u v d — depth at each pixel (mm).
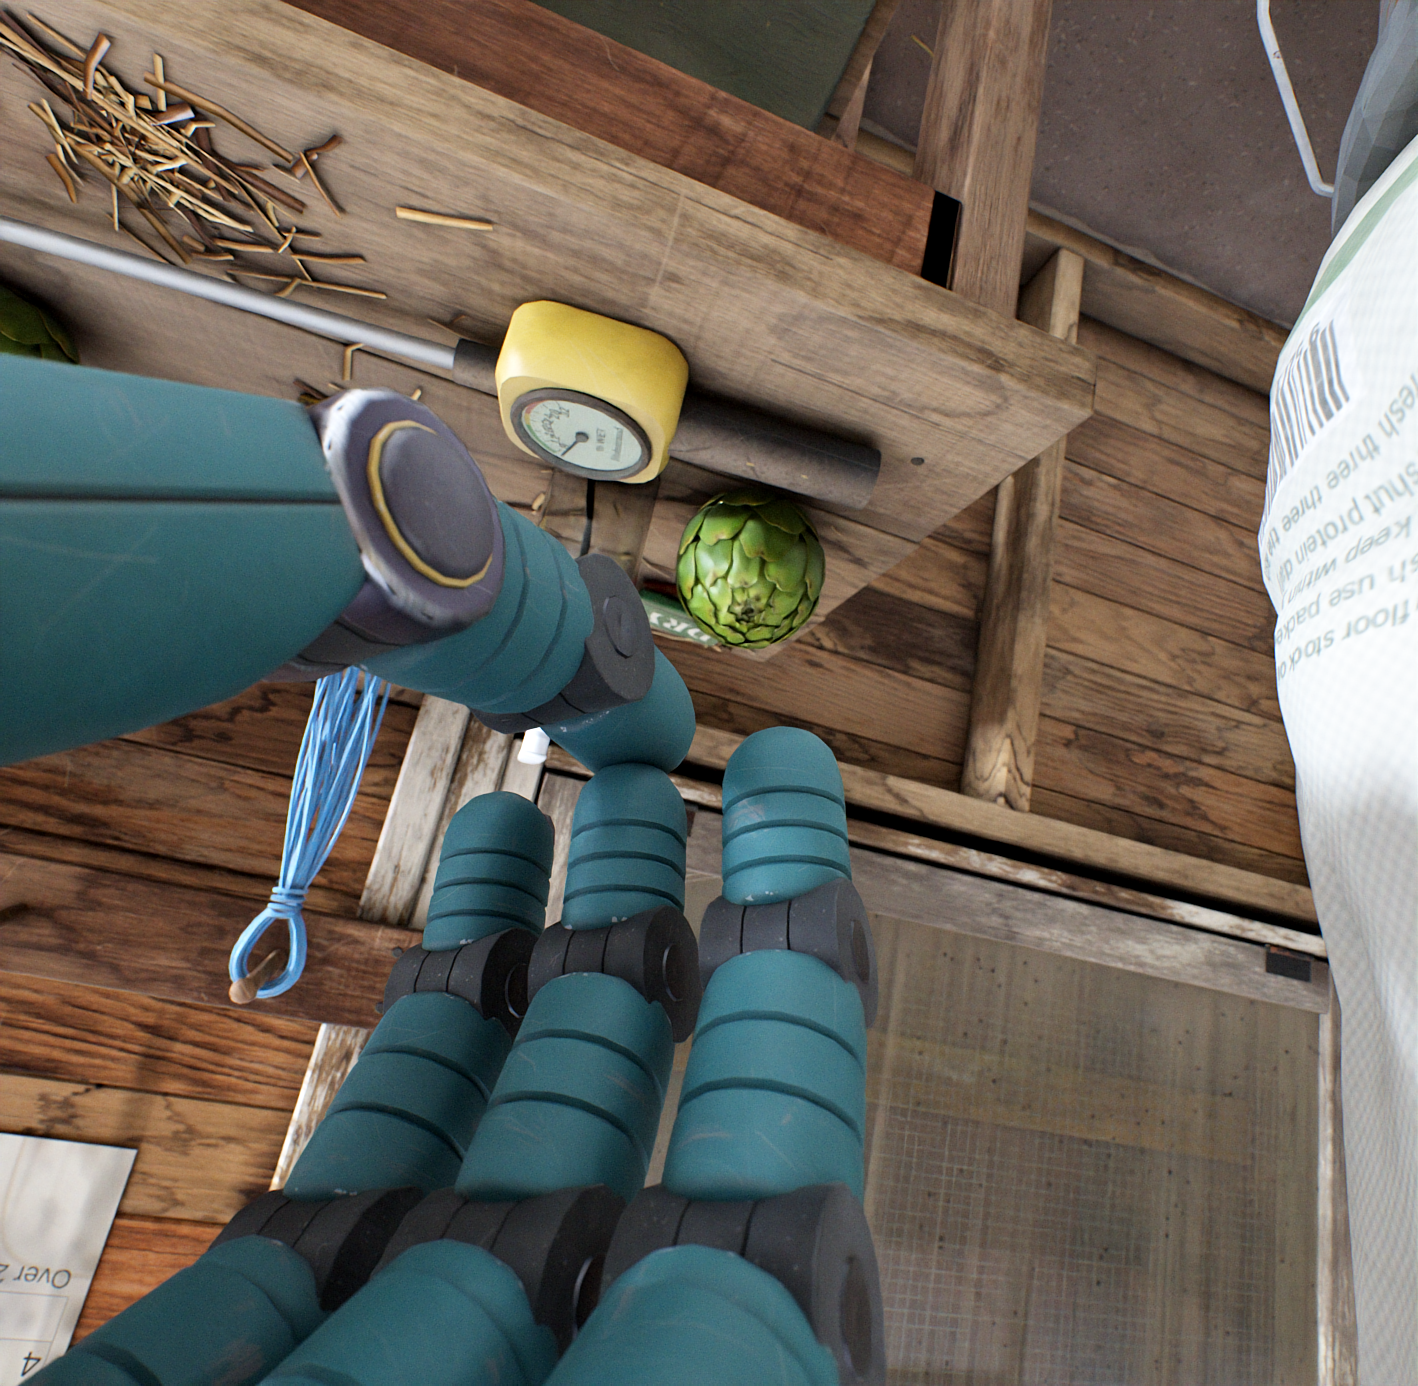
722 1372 75
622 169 329
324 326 391
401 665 121
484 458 539
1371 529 211
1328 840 219
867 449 420
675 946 154
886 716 983
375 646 112
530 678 139
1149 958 915
